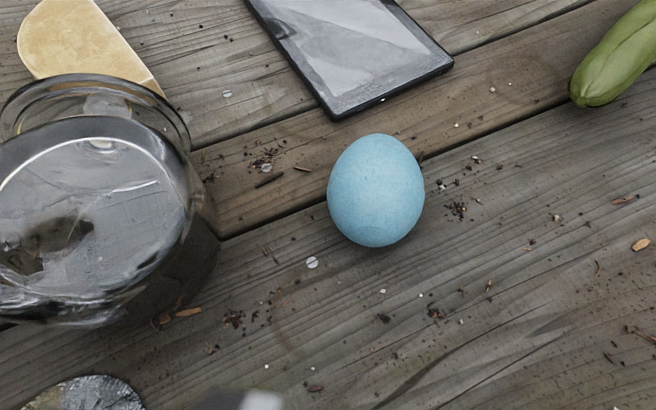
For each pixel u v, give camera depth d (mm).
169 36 363
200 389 223
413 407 216
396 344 231
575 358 226
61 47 315
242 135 309
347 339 233
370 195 215
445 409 215
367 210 215
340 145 301
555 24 354
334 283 249
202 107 322
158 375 227
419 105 317
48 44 318
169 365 230
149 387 225
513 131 301
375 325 236
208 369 228
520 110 311
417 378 223
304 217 272
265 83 333
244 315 240
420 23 362
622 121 302
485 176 283
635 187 276
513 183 280
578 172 283
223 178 289
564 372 223
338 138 304
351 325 237
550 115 307
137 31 367
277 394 221
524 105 313
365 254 258
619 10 356
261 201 279
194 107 323
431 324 236
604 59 278
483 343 230
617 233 260
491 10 366
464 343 231
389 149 229
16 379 231
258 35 361
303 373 225
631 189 275
